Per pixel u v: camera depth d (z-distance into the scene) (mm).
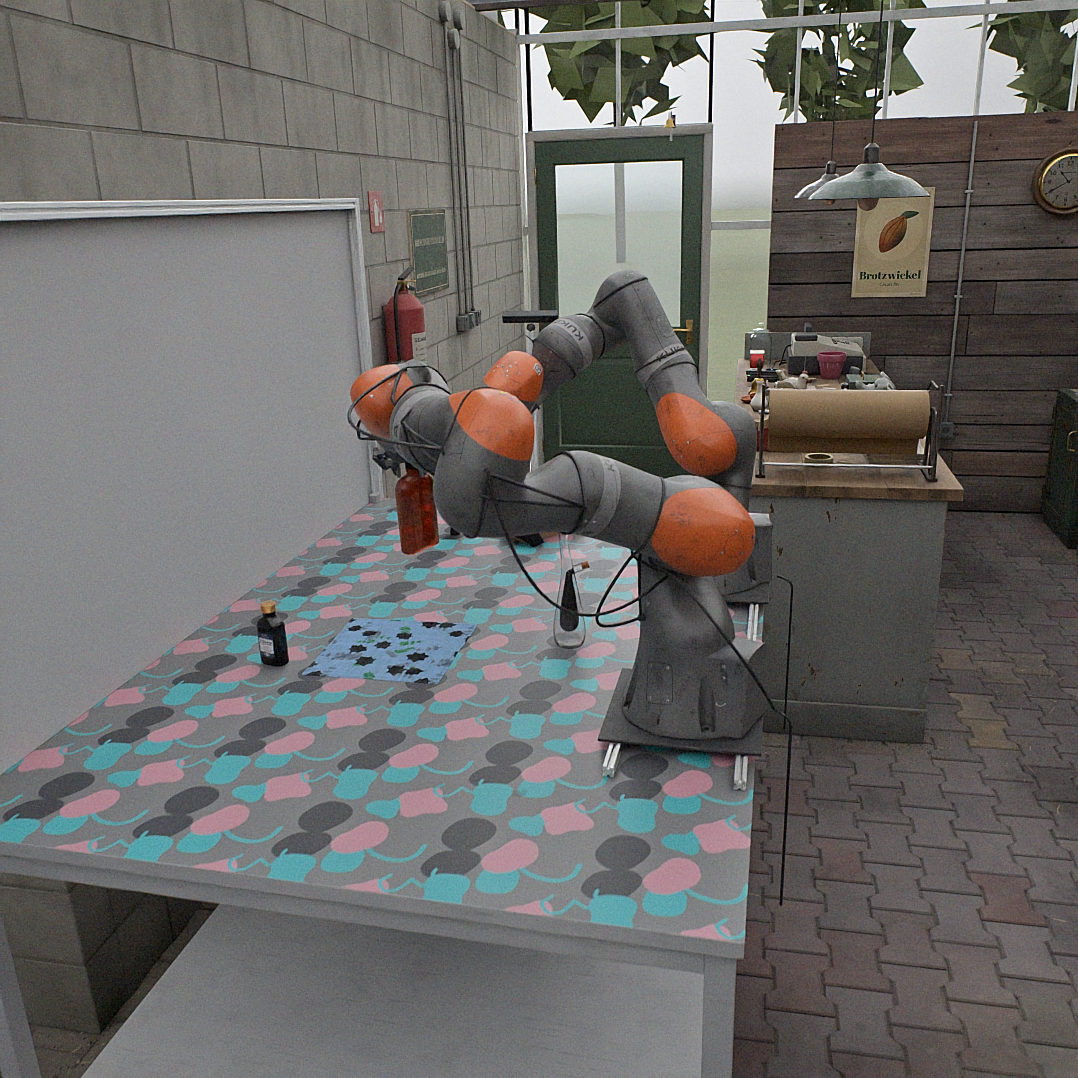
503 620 2335
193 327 2266
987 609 4493
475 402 1492
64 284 1853
